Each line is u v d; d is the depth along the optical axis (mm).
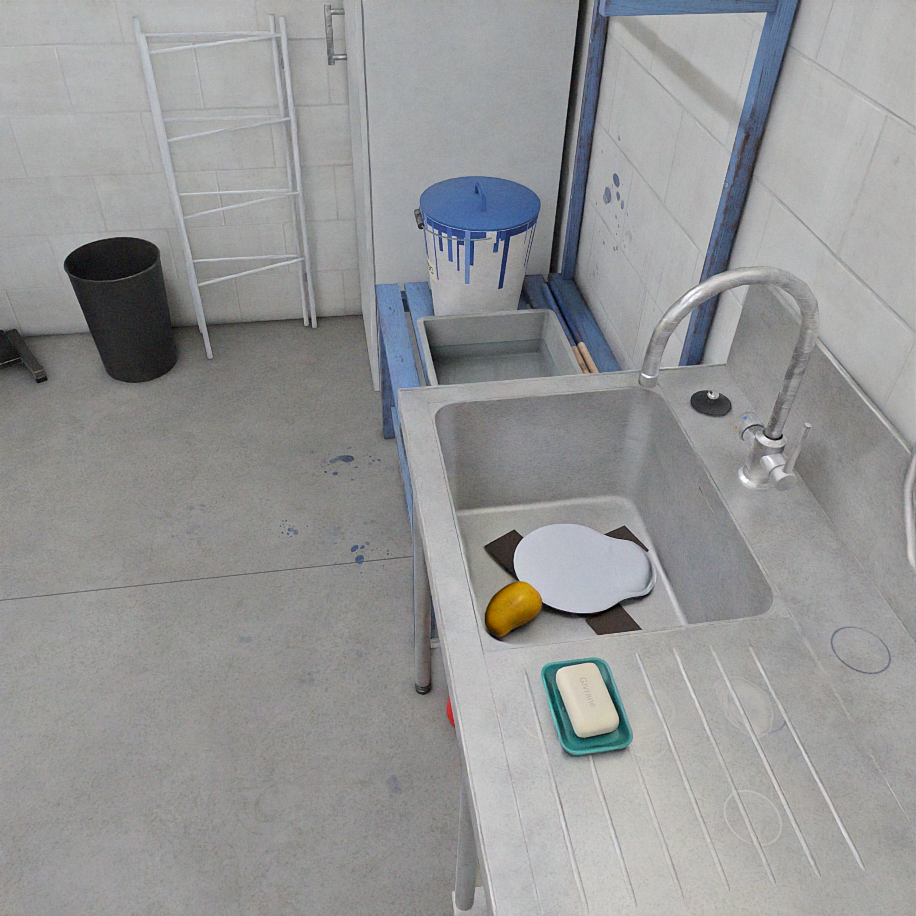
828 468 1247
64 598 2238
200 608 2221
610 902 844
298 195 2875
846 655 1072
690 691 1027
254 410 2850
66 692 2026
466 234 1981
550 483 1610
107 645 2129
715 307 1589
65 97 2624
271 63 2651
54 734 1943
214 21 2547
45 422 2781
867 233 1129
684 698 1020
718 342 1589
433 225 2020
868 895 854
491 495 1605
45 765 1887
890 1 1046
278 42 2614
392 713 2000
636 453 1577
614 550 1523
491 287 2099
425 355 1899
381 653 2127
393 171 2332
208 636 2155
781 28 1249
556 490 1624
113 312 2740
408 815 1817
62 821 1793
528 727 987
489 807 914
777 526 1241
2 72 2550
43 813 1805
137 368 2912
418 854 1756
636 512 1624
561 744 955
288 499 2533
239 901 1680
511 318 2046
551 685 1024
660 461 1502
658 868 870
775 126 1328
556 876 861
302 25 2592
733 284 1048
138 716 1982
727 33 1452
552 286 2401
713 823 906
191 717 1982
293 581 2296
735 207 1439
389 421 2703
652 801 923
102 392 2908
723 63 1475
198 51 2595
